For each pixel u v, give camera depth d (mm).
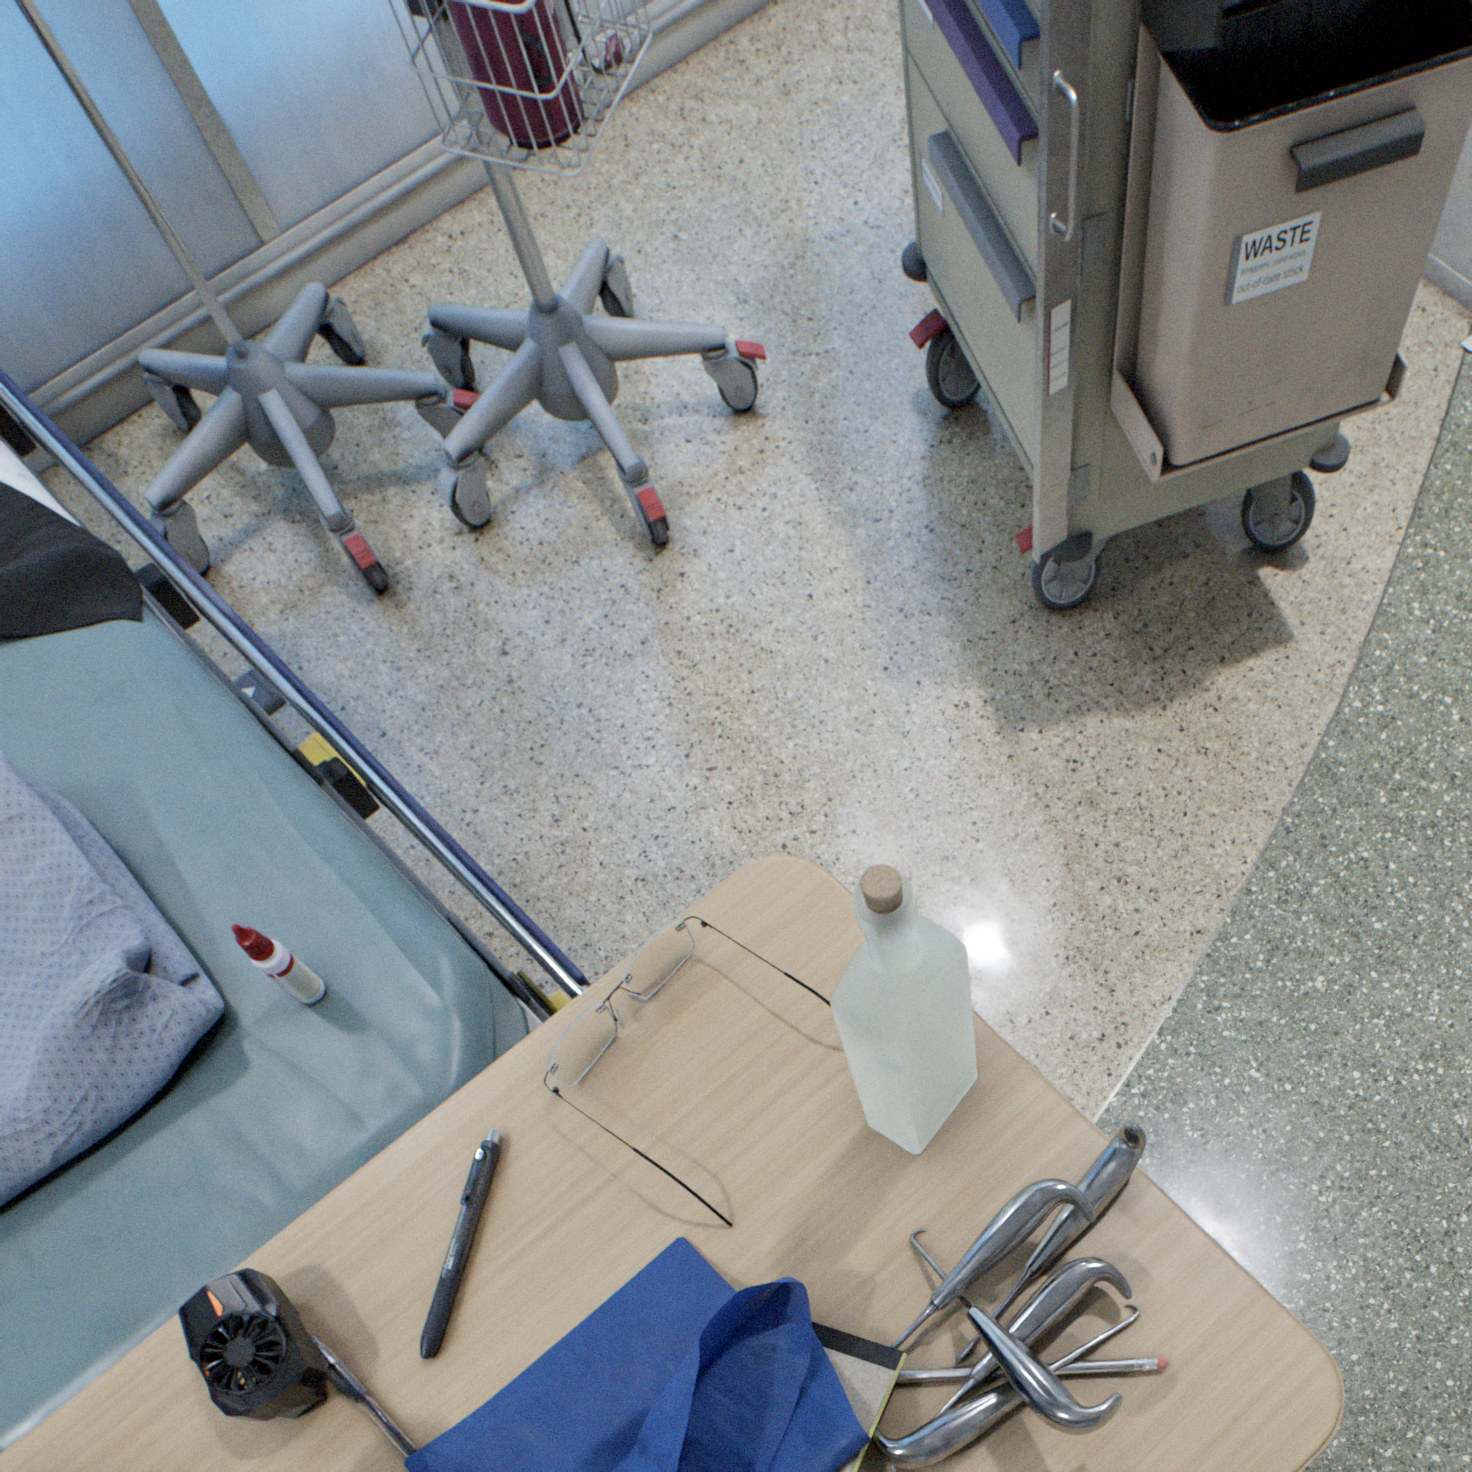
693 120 1983
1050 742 1682
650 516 1687
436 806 1664
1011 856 1638
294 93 1708
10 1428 783
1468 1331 1470
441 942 878
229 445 1672
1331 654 1715
